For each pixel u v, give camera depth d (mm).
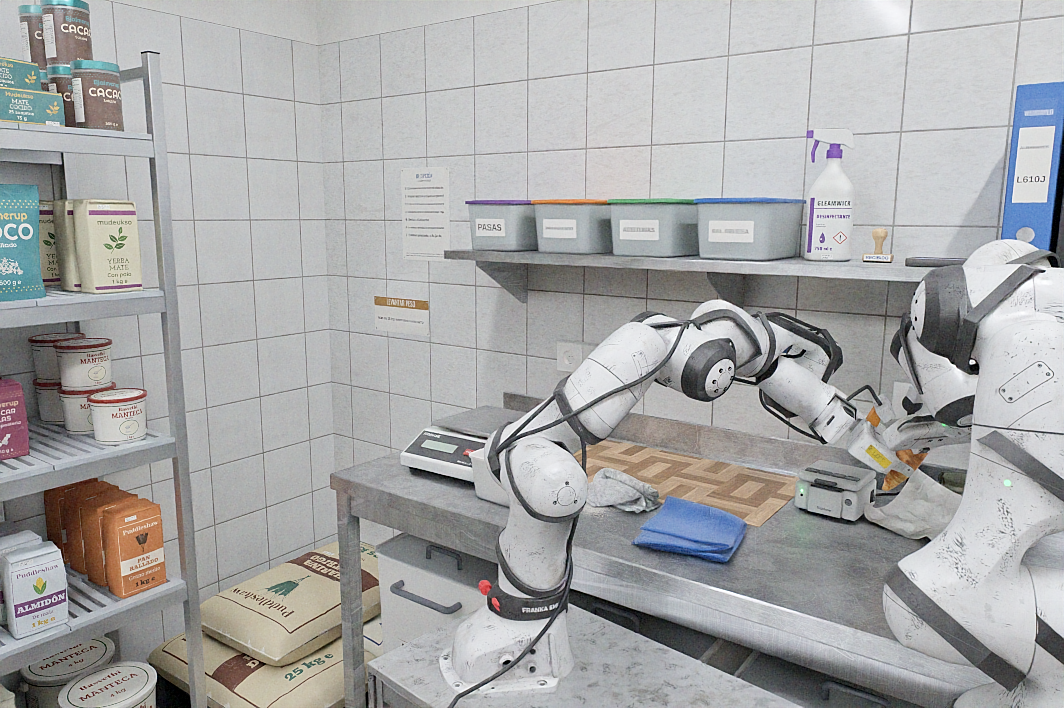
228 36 2469
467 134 2402
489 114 2342
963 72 1612
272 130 2631
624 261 1822
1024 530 753
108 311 1772
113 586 1911
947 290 862
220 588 2655
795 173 1838
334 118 2742
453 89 2410
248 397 2665
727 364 1279
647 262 1787
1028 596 760
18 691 2170
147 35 2266
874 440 1421
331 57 2710
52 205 1980
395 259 2658
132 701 1940
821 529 1579
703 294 2016
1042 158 1318
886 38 1687
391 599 1905
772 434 1957
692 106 1965
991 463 781
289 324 2768
